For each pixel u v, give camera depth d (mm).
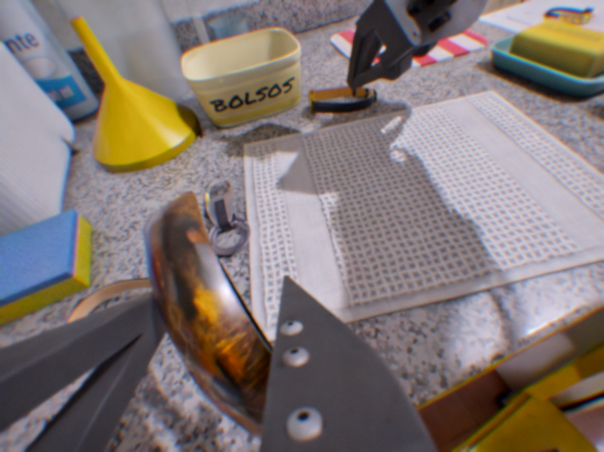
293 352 52
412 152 273
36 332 207
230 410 86
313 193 256
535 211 214
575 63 292
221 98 317
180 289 86
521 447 638
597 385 591
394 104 333
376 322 181
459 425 852
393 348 170
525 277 184
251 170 287
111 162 311
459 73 358
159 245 95
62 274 209
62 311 216
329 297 193
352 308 186
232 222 241
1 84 276
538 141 261
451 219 219
